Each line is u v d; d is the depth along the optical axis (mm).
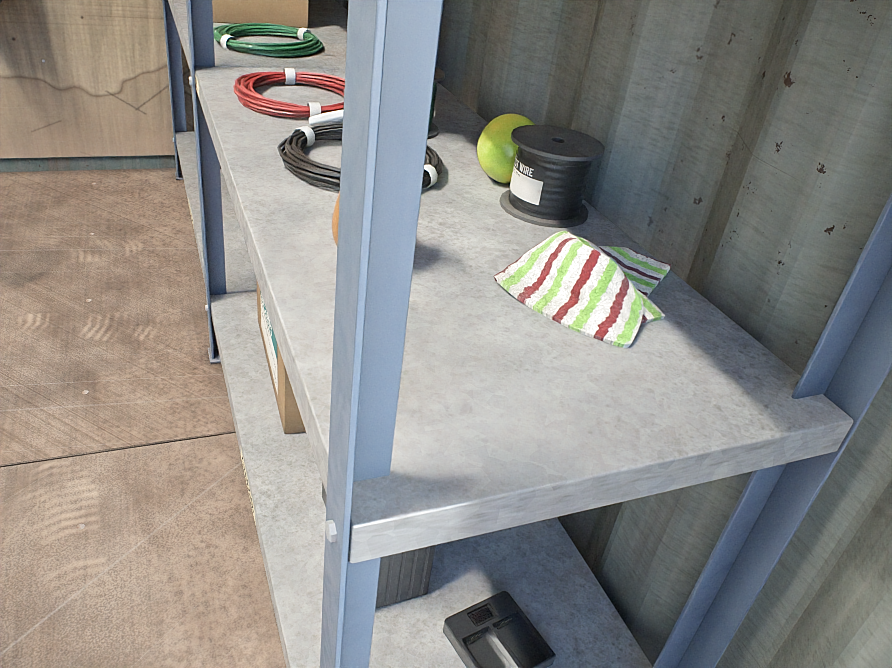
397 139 291
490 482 409
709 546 721
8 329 1321
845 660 557
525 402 475
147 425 1157
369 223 272
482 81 1040
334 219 585
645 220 779
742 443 468
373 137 253
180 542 976
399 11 263
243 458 958
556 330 556
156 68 1870
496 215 728
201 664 835
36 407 1159
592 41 802
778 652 664
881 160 501
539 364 514
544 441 445
